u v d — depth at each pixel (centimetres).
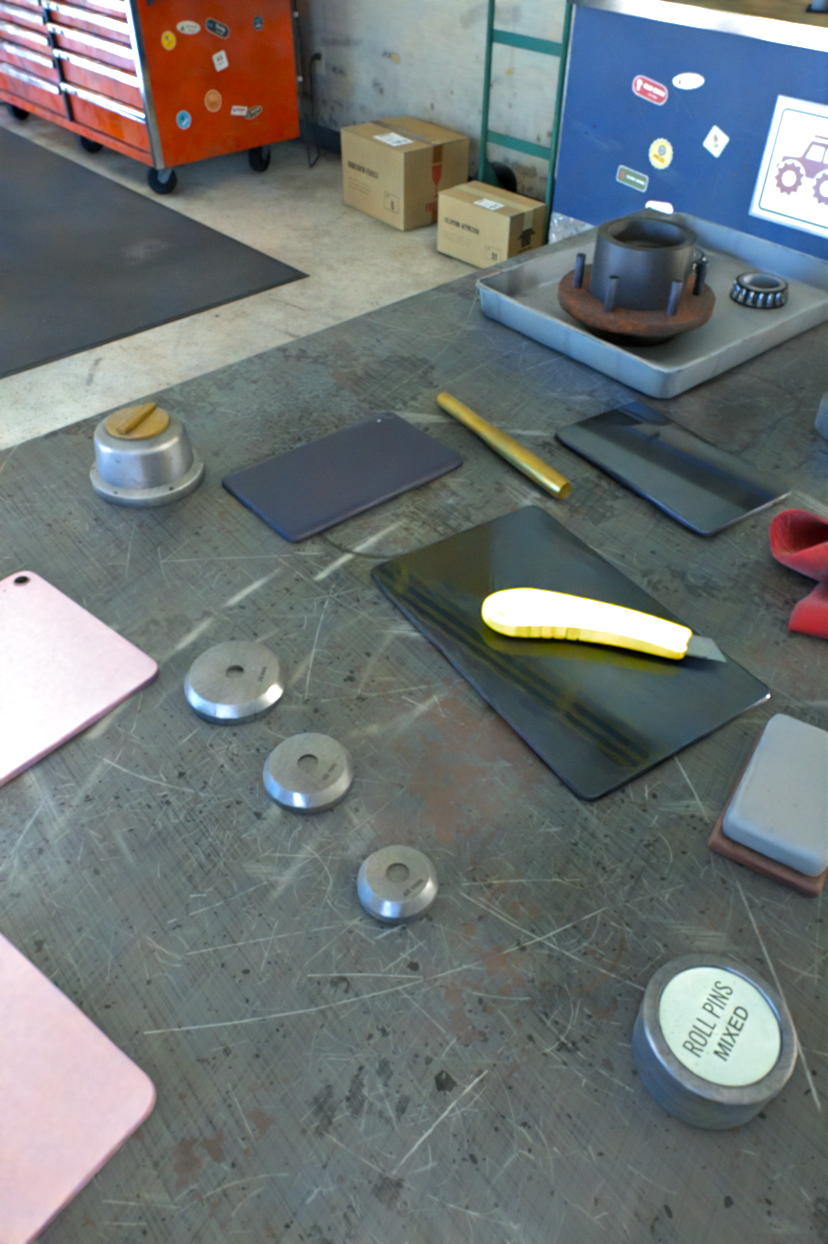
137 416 80.7
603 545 78.7
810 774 56.2
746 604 73.2
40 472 85.7
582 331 100.4
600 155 263.4
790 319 103.8
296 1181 42.6
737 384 100.3
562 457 88.9
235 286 325.6
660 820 57.8
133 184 407.3
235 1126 44.3
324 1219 41.5
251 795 58.8
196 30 359.2
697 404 96.9
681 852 56.1
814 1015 48.7
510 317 108.3
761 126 226.7
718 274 122.2
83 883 53.9
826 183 221.3
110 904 52.9
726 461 87.3
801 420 94.8
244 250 350.7
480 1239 41.0
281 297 320.5
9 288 321.6
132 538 78.4
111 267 336.7
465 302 115.1
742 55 222.3
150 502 81.3
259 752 61.4
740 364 103.8
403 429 90.7
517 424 93.3
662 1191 42.5
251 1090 45.5
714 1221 41.7
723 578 75.6
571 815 58.0
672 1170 43.2
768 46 217.1
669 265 99.6
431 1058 46.8
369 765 60.7
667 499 82.3
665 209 256.2
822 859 52.0
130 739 62.0
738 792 55.5
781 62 216.6
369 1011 48.5
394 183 360.5
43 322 302.0
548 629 67.9
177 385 98.3
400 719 63.7
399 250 354.3
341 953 50.9
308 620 71.1
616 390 98.9
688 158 244.4
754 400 97.7
